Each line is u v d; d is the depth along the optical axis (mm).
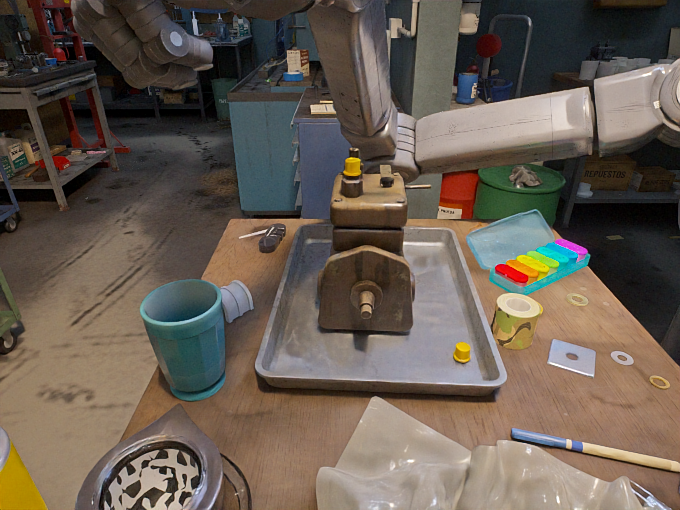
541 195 2027
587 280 694
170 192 3566
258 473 416
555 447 438
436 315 619
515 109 734
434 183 1954
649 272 2495
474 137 752
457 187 2390
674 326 965
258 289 679
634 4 2722
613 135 664
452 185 2393
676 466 411
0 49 3478
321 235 804
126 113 6028
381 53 576
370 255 524
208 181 3775
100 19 271
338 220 527
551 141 708
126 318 2165
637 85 649
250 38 5781
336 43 522
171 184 3719
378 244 543
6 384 1799
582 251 720
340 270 537
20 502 197
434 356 548
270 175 2883
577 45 2970
